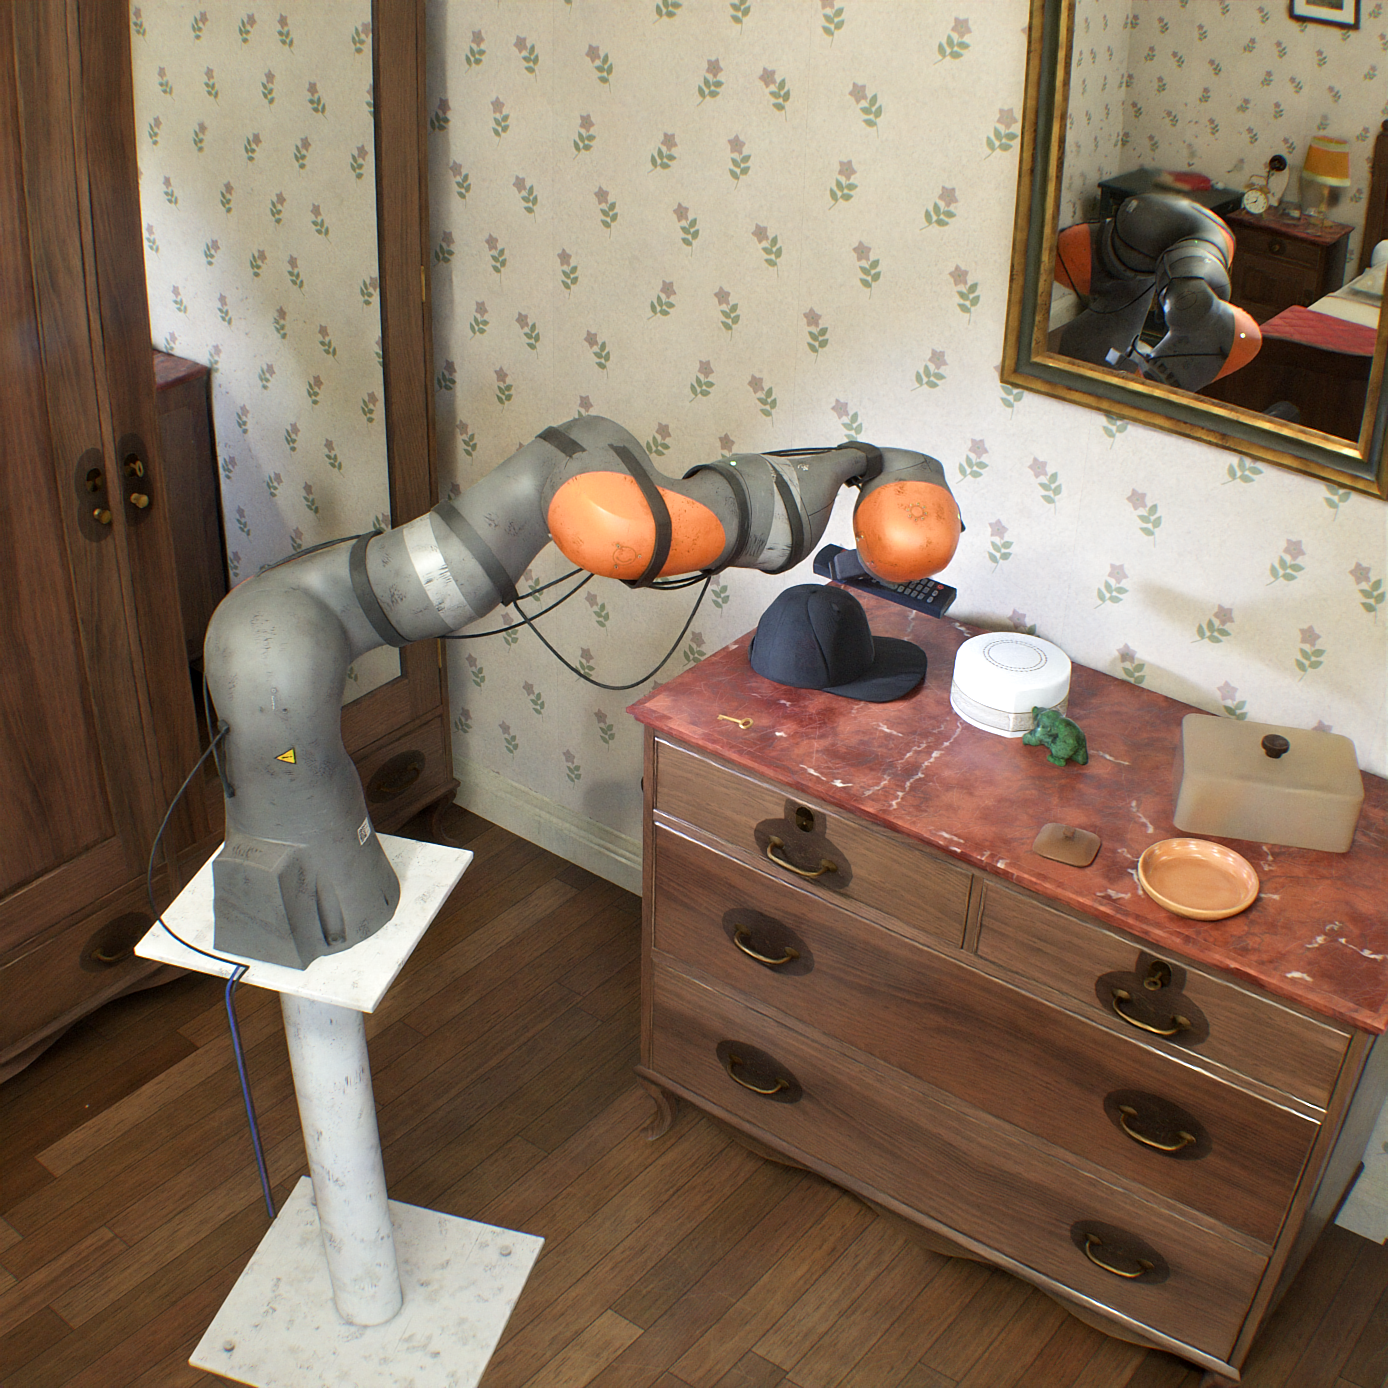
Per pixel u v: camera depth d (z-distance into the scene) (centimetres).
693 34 258.9
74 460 251.0
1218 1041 205.8
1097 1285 236.7
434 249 315.0
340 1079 222.6
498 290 309.0
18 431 240.6
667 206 277.0
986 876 219.3
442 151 303.3
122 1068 299.2
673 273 282.2
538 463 189.7
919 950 232.2
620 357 297.3
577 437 188.8
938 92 237.1
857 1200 278.6
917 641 265.3
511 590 190.6
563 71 278.2
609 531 182.0
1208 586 243.6
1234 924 204.2
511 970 329.1
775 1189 280.7
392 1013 316.8
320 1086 222.6
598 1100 298.6
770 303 272.4
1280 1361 245.3
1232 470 233.4
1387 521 220.9
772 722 243.3
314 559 193.7
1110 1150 224.6
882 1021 242.4
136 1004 315.0
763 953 252.4
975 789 229.6
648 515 183.0
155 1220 267.5
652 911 264.6
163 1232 265.4
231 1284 256.9
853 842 231.8
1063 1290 240.7
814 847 236.8
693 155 269.3
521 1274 261.1
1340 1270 261.5
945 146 240.4
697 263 278.2
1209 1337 226.6
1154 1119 217.4
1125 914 206.0
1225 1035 204.7
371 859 206.7
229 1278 257.9
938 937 228.8
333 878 201.6
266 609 186.8
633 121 273.7
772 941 250.1
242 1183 276.6
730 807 244.1
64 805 272.6
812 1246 269.5
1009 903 218.7
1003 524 262.2
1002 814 224.5
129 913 292.4
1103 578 254.6
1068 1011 219.6
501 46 284.1
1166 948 205.4
